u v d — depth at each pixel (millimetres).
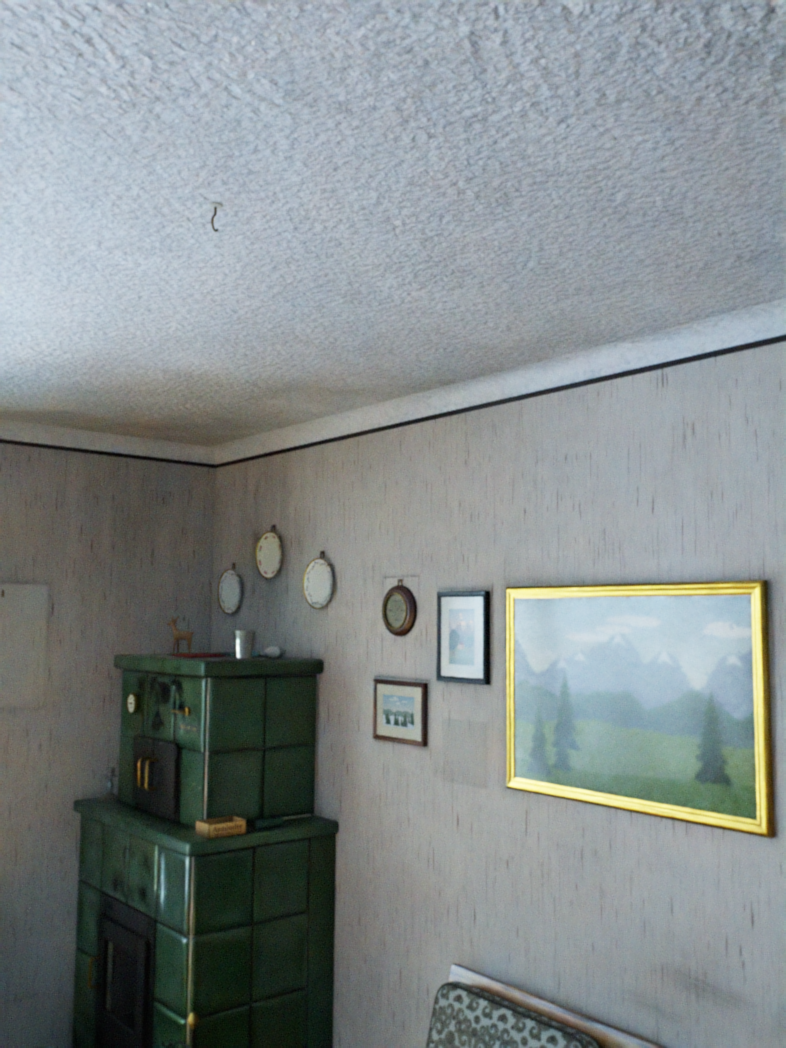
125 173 1629
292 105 1408
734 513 2362
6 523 3743
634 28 1217
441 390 3140
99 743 3912
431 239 1900
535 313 2353
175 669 3445
